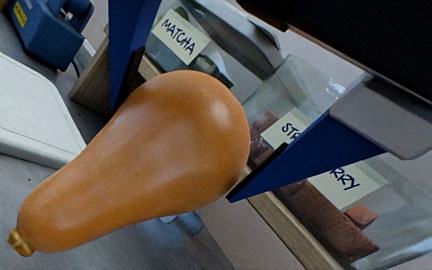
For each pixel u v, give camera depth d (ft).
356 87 0.250
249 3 0.239
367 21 0.200
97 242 0.814
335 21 0.211
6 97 0.941
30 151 0.836
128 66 0.420
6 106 0.901
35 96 1.094
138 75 1.483
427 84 0.197
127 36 0.385
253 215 1.586
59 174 0.404
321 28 0.218
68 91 1.535
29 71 1.222
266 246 1.519
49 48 1.486
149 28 0.394
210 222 1.777
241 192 0.403
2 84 0.985
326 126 0.284
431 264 1.114
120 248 0.866
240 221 1.636
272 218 0.710
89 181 0.384
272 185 0.363
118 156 0.386
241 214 1.638
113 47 0.413
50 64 1.562
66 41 1.486
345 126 0.273
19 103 0.971
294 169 0.331
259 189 0.379
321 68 1.459
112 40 0.407
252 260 1.564
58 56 1.534
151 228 1.084
